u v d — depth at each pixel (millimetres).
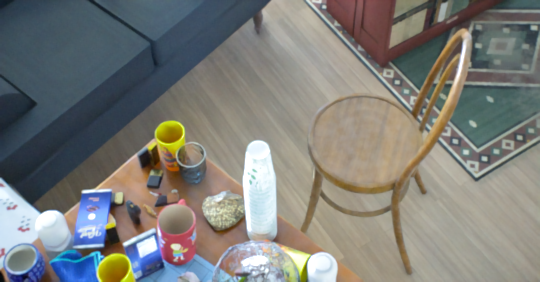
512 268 2624
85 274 1776
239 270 1605
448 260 2647
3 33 2742
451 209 2781
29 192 2560
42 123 2478
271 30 3418
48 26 2764
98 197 1908
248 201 1730
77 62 2641
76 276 1771
